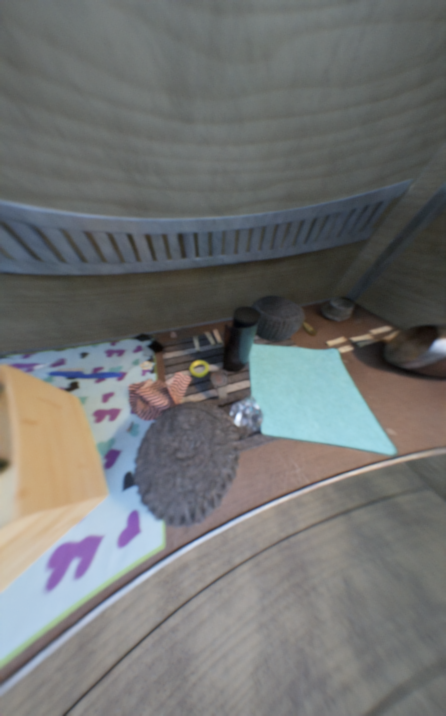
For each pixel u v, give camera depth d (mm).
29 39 331
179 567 618
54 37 332
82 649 564
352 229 678
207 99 386
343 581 624
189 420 276
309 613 588
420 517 731
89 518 285
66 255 477
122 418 379
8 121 362
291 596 598
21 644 239
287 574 618
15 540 199
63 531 265
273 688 538
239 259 608
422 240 637
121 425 370
